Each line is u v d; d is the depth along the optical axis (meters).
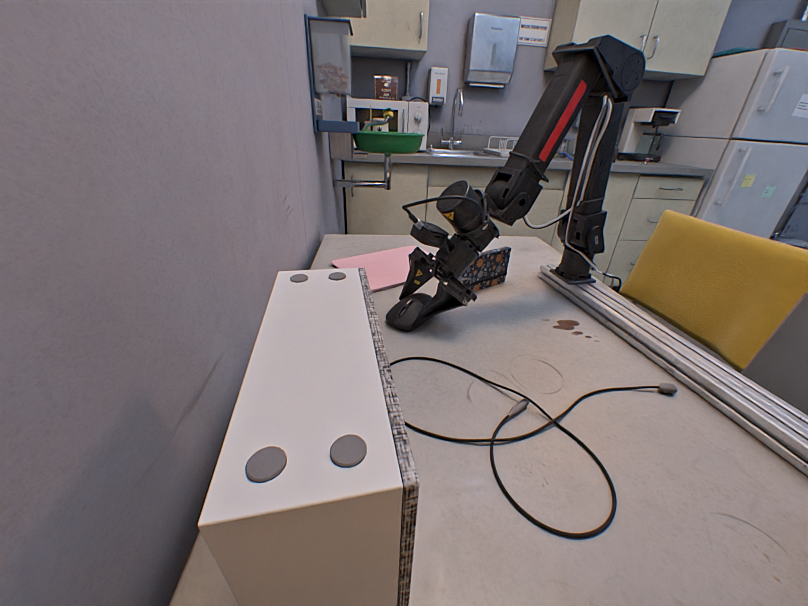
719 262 0.948
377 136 1.198
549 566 0.263
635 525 0.294
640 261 1.190
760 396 0.408
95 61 0.194
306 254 0.813
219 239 0.354
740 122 1.829
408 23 1.715
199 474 0.306
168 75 0.266
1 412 0.143
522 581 0.254
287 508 0.106
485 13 1.878
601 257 2.179
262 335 0.189
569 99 0.488
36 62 0.159
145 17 0.238
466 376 0.463
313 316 0.210
